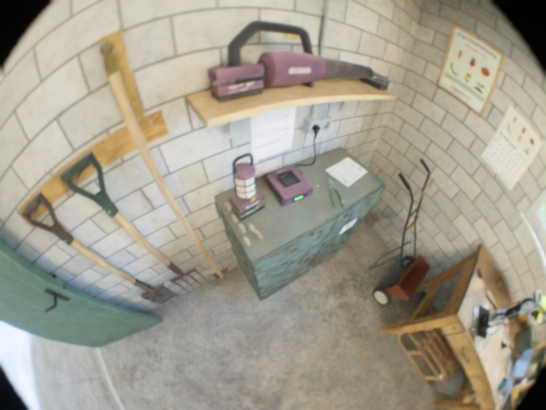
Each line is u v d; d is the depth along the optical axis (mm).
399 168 1244
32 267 258
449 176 874
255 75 360
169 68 335
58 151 261
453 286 1047
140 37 221
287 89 449
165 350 1093
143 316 986
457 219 912
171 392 886
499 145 440
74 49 118
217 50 363
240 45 294
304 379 1036
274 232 704
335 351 1158
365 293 1425
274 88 451
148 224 686
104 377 786
